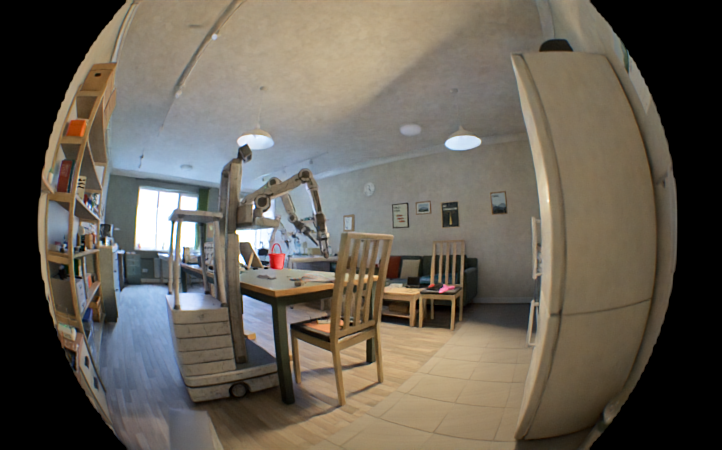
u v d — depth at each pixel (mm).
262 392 1337
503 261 3661
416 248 4654
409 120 3502
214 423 862
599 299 565
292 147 4470
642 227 434
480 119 3255
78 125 572
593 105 575
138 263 4216
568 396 546
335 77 2475
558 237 713
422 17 1526
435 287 2841
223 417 948
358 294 1496
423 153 4647
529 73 768
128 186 4327
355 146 4541
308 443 873
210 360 1118
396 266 4392
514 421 823
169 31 1182
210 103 2638
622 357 393
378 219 5201
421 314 2866
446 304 3365
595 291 584
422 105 3051
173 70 1766
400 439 911
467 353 1930
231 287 1368
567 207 693
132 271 4048
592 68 528
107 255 1760
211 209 6430
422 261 4311
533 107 768
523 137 3471
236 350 1325
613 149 535
